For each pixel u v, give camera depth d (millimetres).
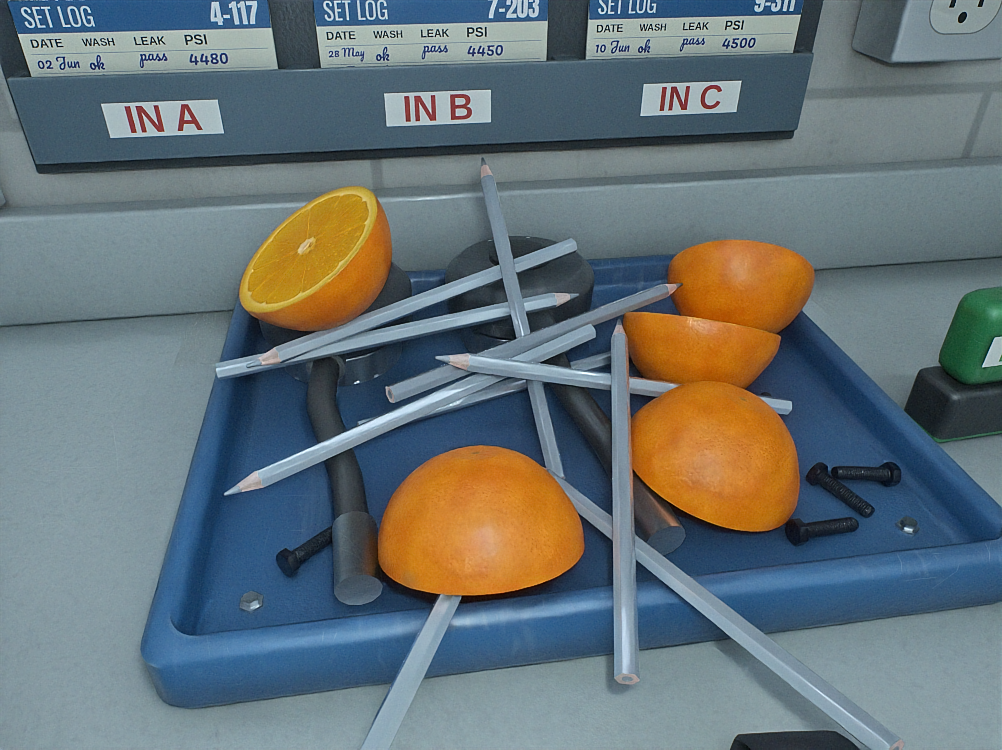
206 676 241
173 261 459
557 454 329
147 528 324
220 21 396
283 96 414
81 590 296
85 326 468
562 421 367
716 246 380
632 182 479
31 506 335
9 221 432
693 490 285
